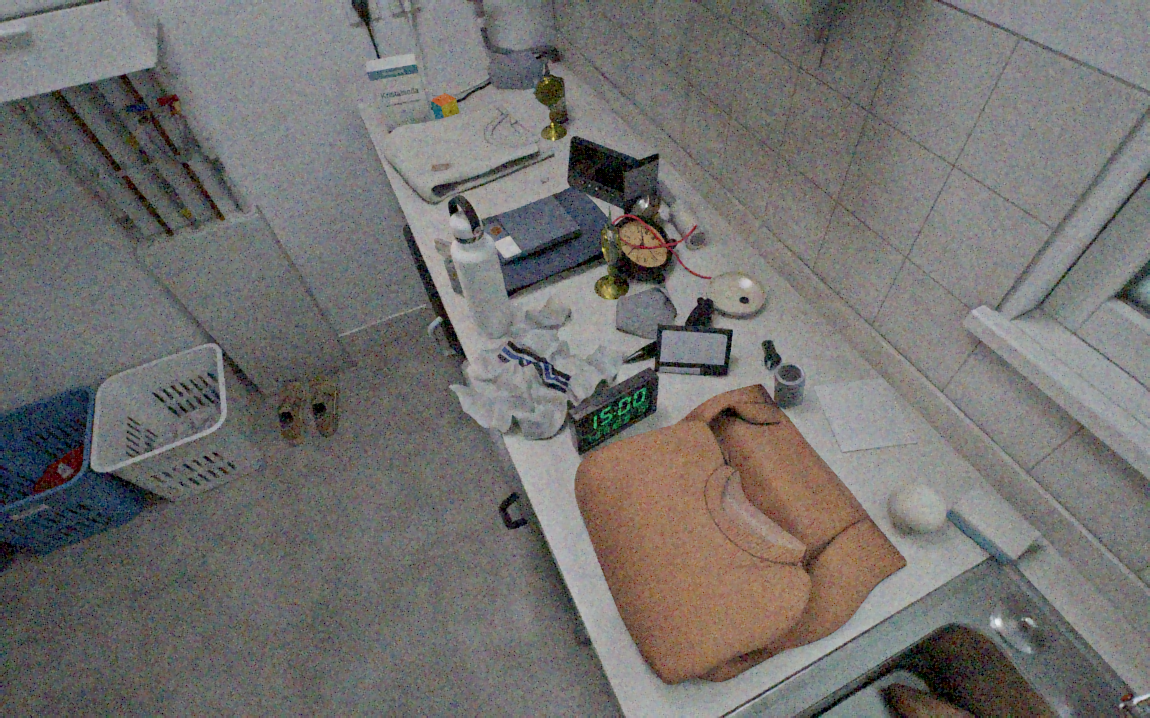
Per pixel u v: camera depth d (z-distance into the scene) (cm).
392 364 221.5
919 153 74.1
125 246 161.7
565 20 160.4
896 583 75.3
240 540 181.0
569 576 78.1
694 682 69.6
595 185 126.8
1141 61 51.1
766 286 109.4
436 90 163.4
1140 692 66.5
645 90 133.7
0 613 171.0
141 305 175.9
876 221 84.9
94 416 176.5
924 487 76.3
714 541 71.6
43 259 155.1
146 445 192.5
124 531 185.0
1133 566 68.5
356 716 149.6
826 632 70.9
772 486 80.6
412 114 146.1
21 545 173.7
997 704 73.6
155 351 189.0
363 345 224.4
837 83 81.9
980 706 76.6
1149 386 64.5
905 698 81.2
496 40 165.3
